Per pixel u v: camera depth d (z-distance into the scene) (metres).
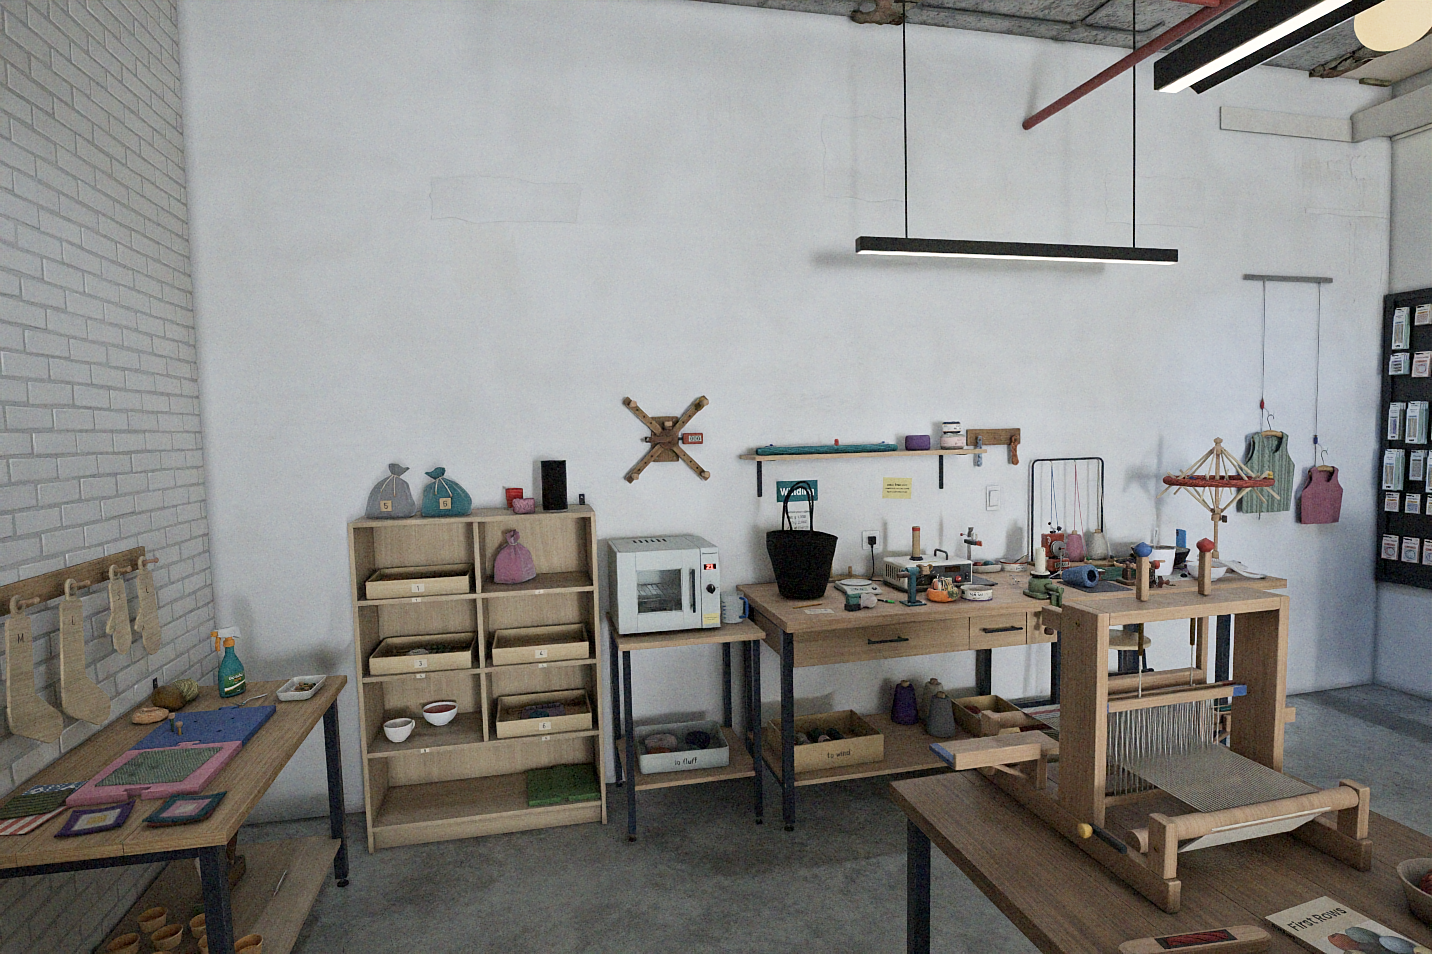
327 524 3.090
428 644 3.163
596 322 3.273
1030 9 3.386
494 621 3.251
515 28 3.122
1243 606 1.468
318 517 3.080
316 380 3.045
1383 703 4.066
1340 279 4.139
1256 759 1.550
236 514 3.012
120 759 1.926
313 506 3.073
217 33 2.885
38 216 1.998
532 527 3.260
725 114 3.335
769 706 3.561
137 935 2.062
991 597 3.052
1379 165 4.151
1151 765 1.549
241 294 2.965
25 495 1.907
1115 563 3.615
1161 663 4.036
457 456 3.184
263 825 3.084
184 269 2.870
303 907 2.240
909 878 1.750
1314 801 1.330
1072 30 3.507
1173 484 3.547
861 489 3.591
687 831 2.983
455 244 3.127
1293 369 4.105
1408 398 4.118
